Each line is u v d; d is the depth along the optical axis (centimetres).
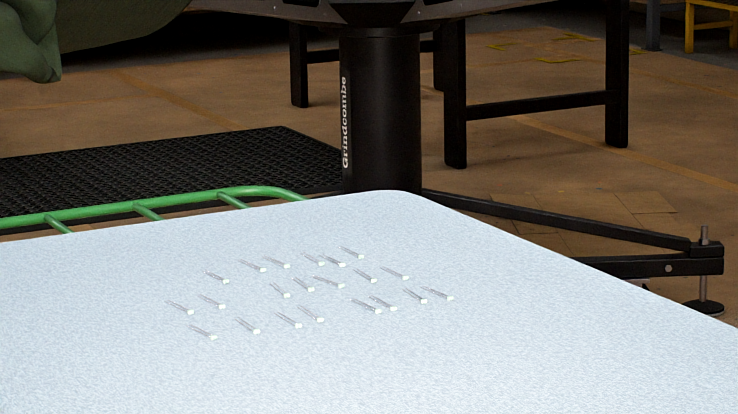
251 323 98.6
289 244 114.3
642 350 92.7
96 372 91.2
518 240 114.0
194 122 607.4
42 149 570.8
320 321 98.5
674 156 541.3
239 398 87.1
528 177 518.9
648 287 410.9
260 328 97.7
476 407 85.2
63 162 547.9
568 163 535.2
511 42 758.1
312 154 551.8
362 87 371.1
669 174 518.7
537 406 85.2
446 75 529.0
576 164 533.7
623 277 388.3
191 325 98.4
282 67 710.0
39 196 506.4
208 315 100.1
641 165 530.6
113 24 286.0
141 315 100.4
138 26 294.3
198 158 549.1
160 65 720.7
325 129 590.6
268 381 89.4
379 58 368.7
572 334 95.5
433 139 572.4
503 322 97.8
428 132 583.0
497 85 661.8
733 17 727.9
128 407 86.2
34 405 86.8
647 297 101.6
